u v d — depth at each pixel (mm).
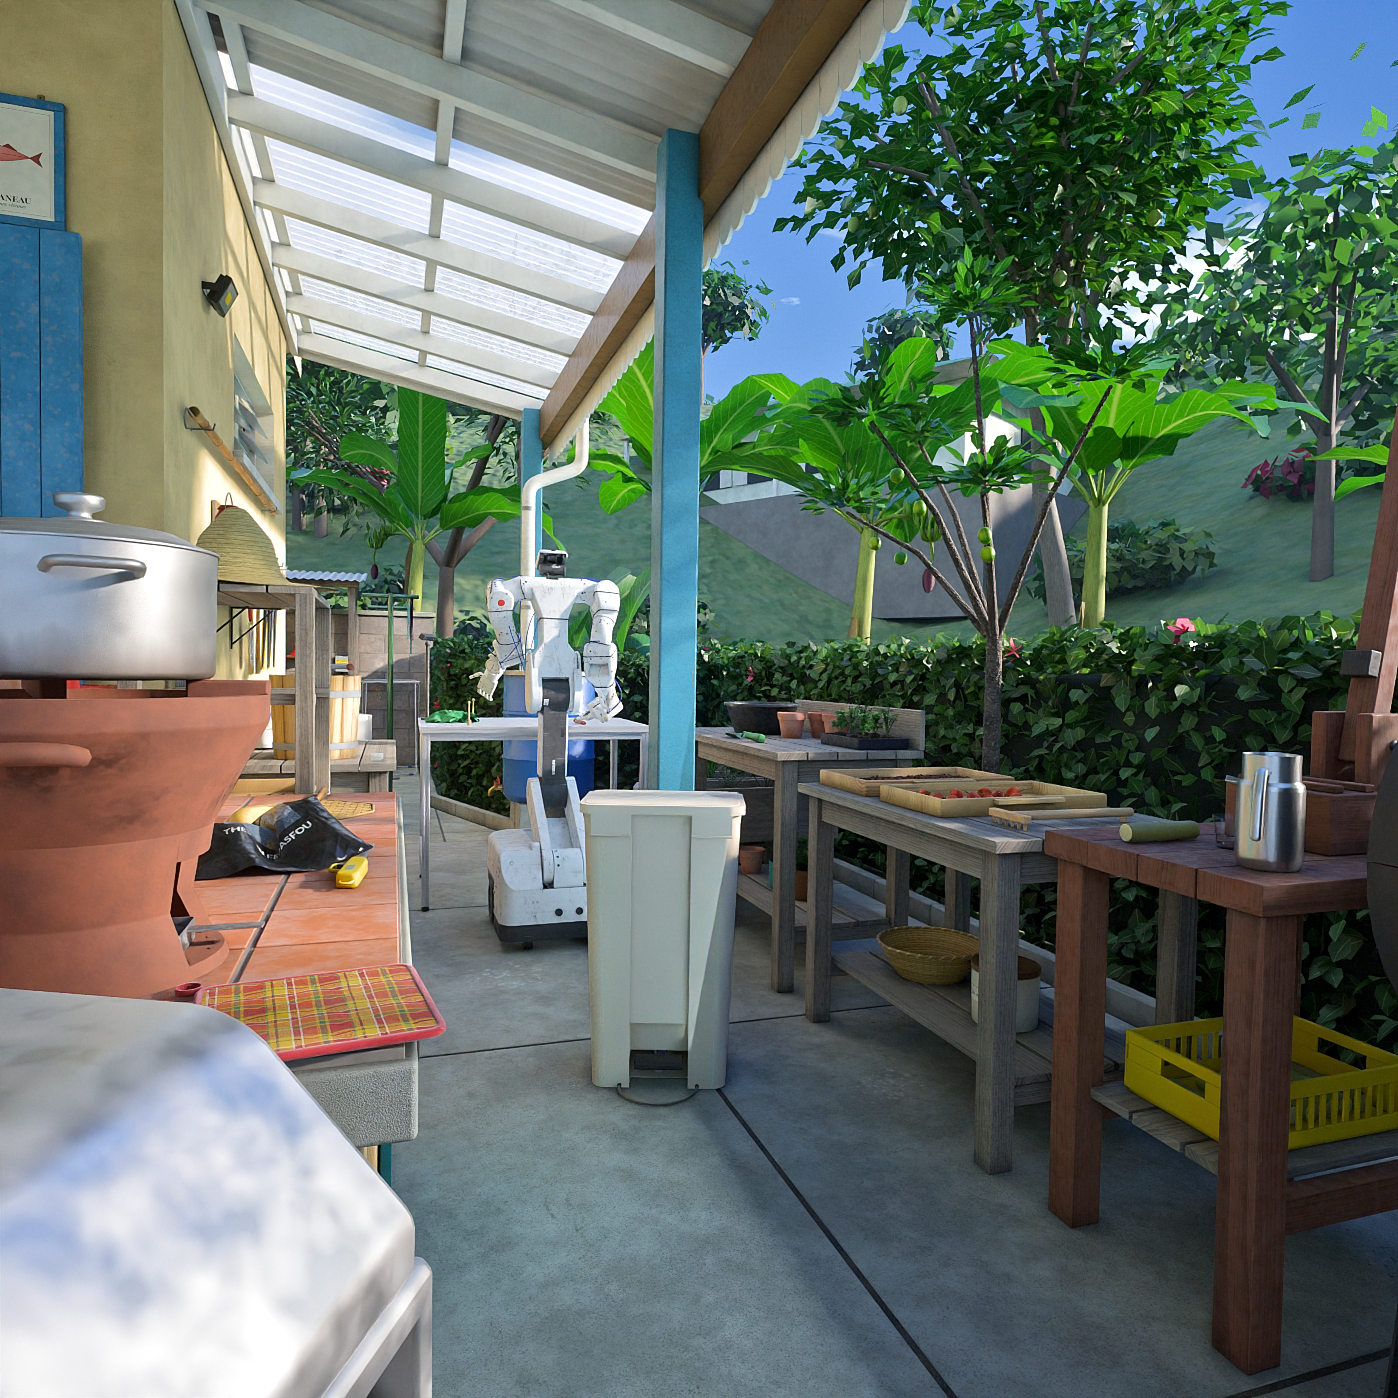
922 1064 2596
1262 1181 1450
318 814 1412
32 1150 242
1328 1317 1593
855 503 3401
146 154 2468
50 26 2391
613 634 8810
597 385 4562
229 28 2879
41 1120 252
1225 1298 1494
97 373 2451
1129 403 7064
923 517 7660
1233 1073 1482
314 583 8969
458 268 4036
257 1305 255
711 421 8621
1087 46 11090
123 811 796
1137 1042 1798
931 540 7670
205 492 3064
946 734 4125
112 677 800
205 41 2816
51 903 787
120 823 799
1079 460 7508
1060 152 11795
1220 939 2843
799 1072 2531
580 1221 1835
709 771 4713
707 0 2467
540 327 4749
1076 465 8275
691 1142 2148
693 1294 1626
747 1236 1795
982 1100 2053
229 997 795
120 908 818
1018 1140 2181
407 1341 334
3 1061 280
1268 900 1415
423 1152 2085
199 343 2957
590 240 3598
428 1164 2035
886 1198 1932
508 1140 2144
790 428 9781
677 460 2793
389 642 7231
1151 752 3037
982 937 2056
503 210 3492
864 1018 2933
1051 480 2724
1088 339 13587
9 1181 232
